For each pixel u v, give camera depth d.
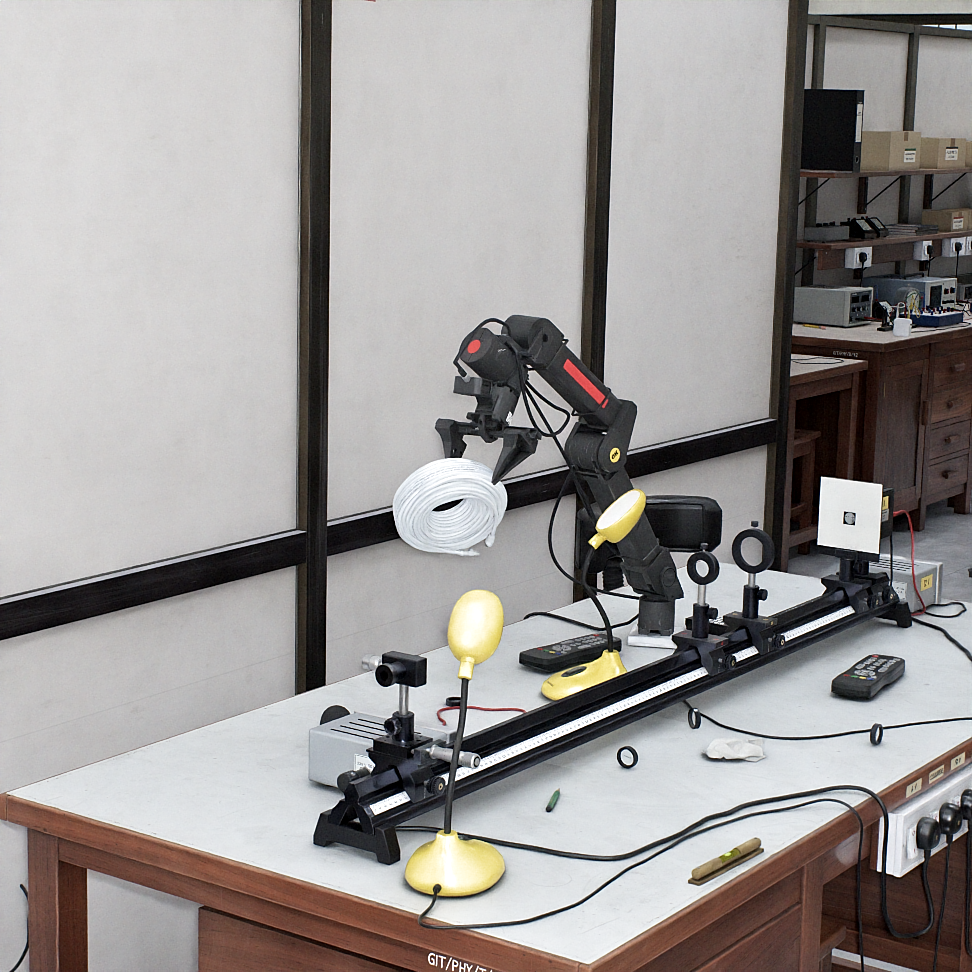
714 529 4.611
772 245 5.595
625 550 3.473
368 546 4.300
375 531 4.272
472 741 2.695
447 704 3.148
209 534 3.897
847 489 3.567
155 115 3.651
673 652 3.486
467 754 2.521
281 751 2.912
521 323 3.212
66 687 3.642
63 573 3.603
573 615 3.720
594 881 2.454
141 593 3.730
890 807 2.823
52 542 3.573
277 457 4.030
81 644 3.659
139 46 3.599
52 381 3.528
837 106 8.946
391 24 4.155
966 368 9.217
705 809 2.714
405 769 2.559
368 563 4.307
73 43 3.476
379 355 4.253
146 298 3.687
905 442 8.792
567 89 4.697
